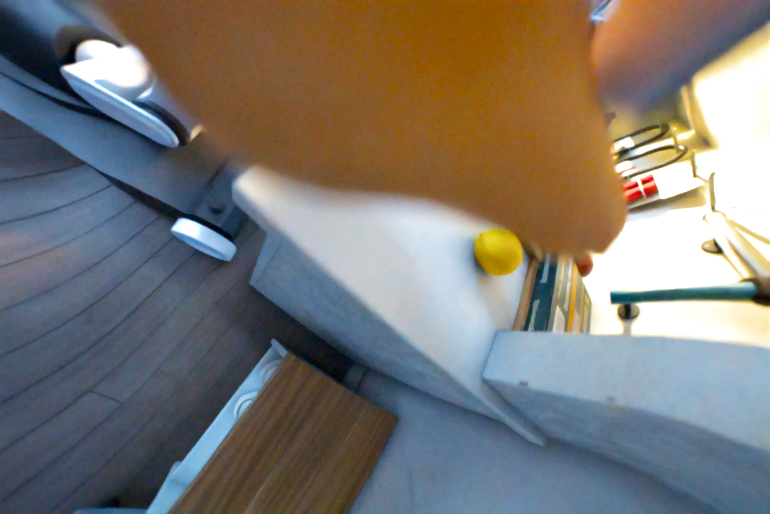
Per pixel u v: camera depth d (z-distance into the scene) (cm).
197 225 59.4
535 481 32.5
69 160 55.9
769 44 32.4
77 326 52.1
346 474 50.8
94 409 51.5
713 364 12.9
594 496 26.8
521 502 31.5
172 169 58.8
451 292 25.5
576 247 5.3
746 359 12.4
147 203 65.4
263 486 40.4
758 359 12.2
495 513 32.6
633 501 24.7
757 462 11.5
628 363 16.3
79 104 47.6
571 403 19.0
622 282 44.4
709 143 48.7
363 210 20.6
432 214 25.8
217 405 68.3
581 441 27.9
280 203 16.4
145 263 63.3
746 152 38.7
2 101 44.0
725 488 16.1
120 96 45.4
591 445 27.2
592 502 26.5
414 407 62.7
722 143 44.1
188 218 63.8
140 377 57.6
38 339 49.0
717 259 33.7
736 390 11.9
